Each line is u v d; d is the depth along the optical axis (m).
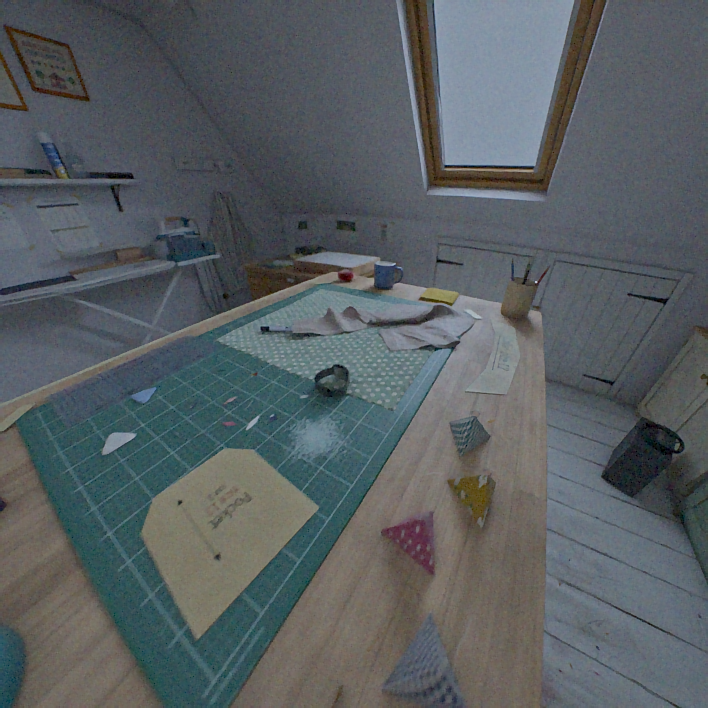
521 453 0.361
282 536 0.262
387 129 1.414
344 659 0.187
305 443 0.370
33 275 1.271
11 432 0.364
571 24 0.841
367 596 0.223
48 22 1.036
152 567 0.230
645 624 0.790
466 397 0.466
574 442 1.498
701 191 1.030
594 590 0.883
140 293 1.759
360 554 0.253
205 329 0.683
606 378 1.802
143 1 1.154
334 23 1.038
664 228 1.242
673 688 0.660
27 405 0.412
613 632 0.779
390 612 0.213
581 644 0.759
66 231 1.333
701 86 0.771
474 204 1.651
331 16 1.018
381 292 0.952
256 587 0.223
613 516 1.116
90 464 0.322
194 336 0.636
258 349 0.590
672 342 1.505
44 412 0.399
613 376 1.771
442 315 0.764
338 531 0.270
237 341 0.621
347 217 2.280
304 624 0.205
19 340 1.291
